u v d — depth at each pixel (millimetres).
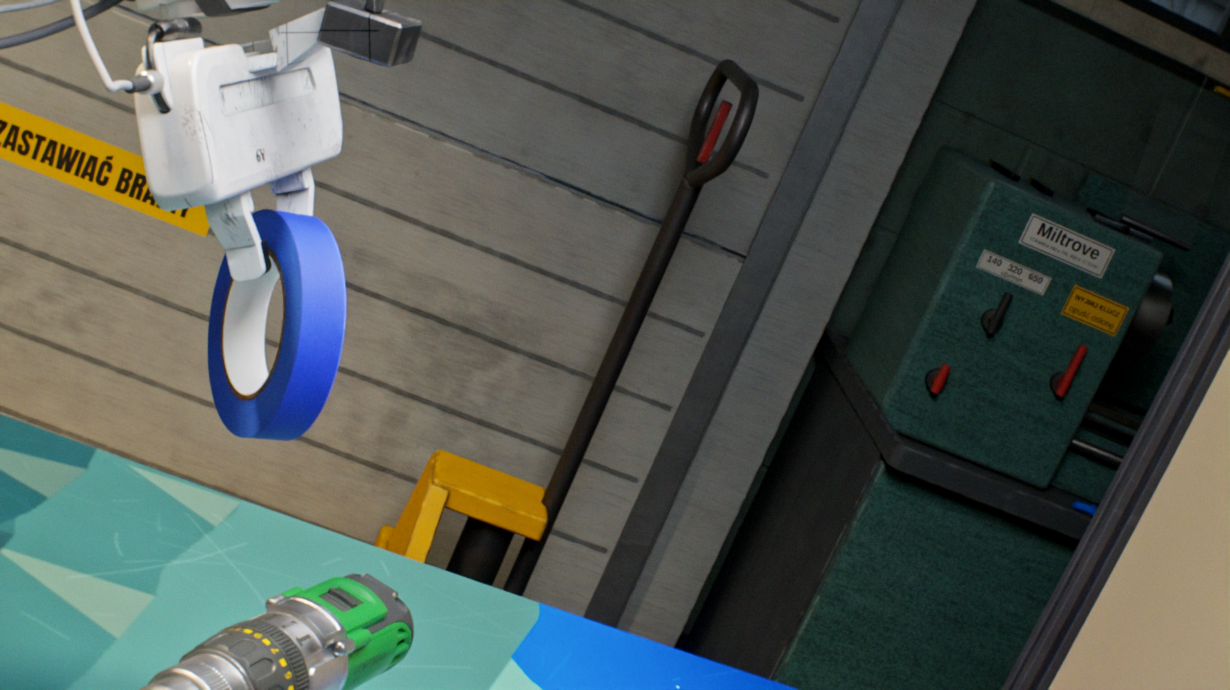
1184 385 1485
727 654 2857
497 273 2824
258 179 842
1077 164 2998
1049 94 2957
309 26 850
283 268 853
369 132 2739
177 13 844
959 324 2553
